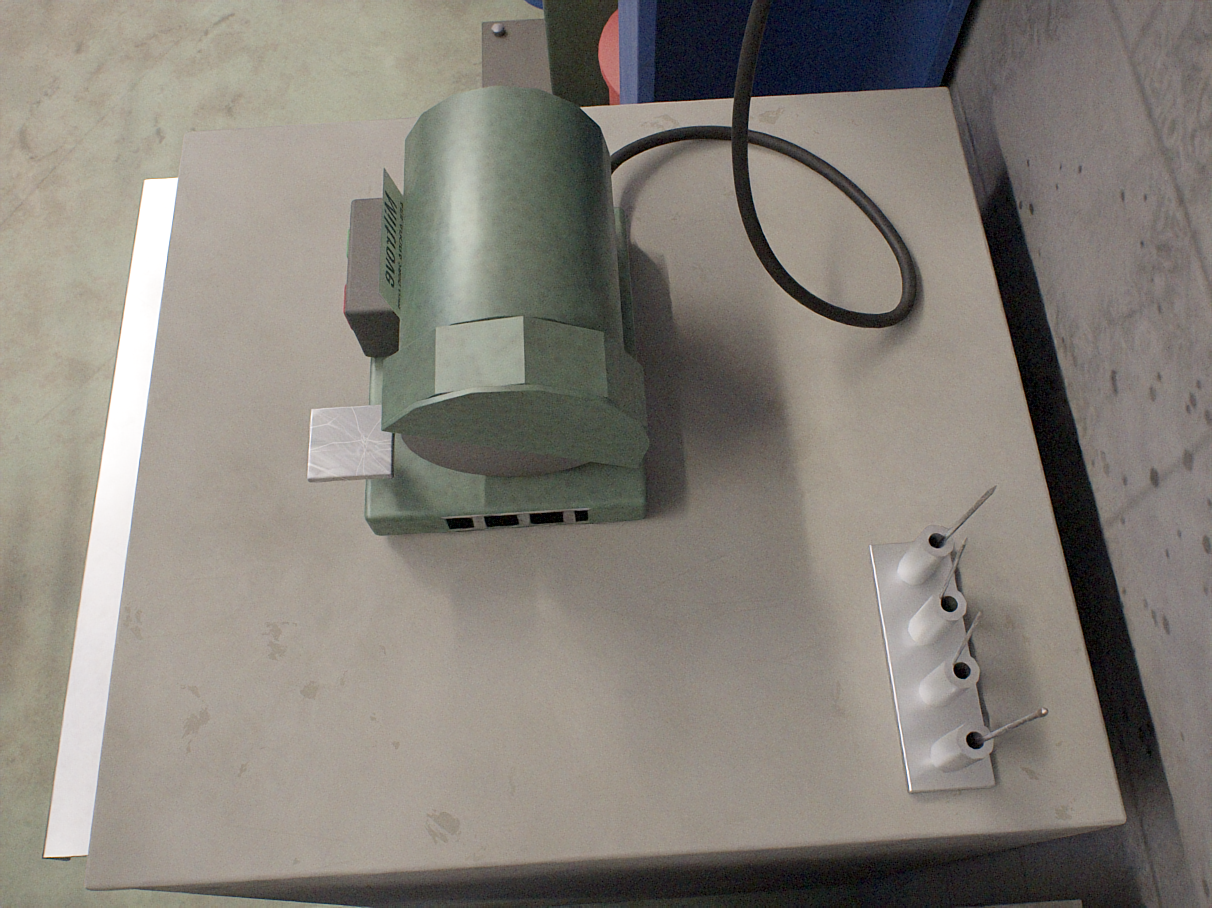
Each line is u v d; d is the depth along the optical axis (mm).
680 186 632
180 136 1805
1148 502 546
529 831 485
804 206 625
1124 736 587
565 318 447
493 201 462
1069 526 643
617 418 443
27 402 1600
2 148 1802
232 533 547
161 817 490
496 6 1915
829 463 557
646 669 514
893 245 605
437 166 482
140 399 607
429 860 480
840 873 844
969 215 620
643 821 486
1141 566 558
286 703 511
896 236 605
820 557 536
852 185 621
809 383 577
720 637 520
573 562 537
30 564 1493
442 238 463
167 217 659
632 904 1299
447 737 503
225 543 545
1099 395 594
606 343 444
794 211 623
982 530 540
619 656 517
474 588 533
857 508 547
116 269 1696
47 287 1684
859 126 649
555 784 493
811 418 568
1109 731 605
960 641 511
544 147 480
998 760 494
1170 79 500
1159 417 530
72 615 1462
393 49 1877
